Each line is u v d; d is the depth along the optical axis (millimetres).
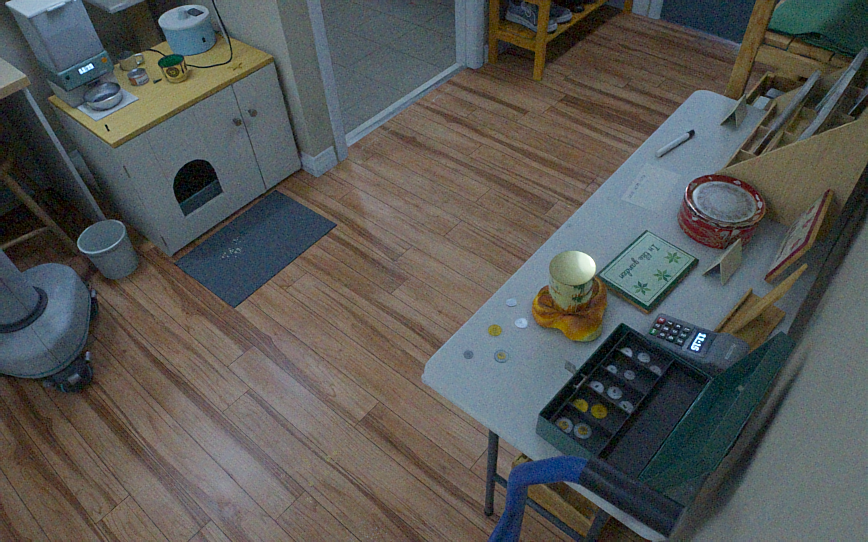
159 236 2251
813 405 555
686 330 1078
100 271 2250
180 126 2077
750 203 1250
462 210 2452
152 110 2021
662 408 974
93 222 2478
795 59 1490
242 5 2202
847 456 344
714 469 706
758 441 806
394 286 2195
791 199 1247
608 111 2884
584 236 1293
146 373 1981
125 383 1957
